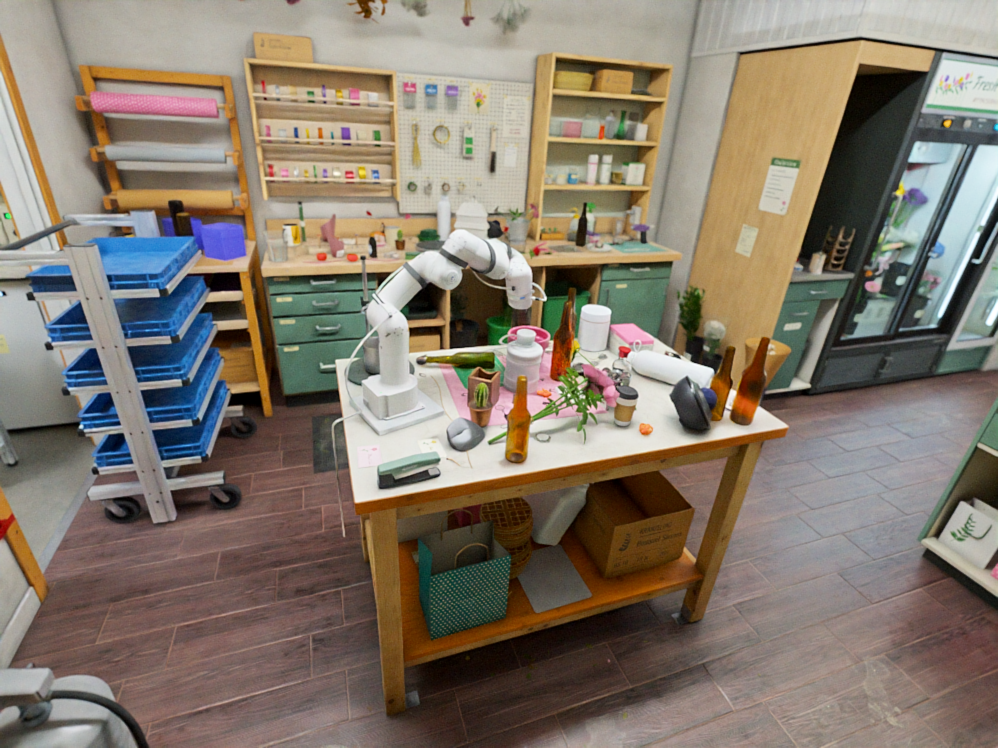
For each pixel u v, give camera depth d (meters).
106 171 2.787
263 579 1.975
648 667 1.736
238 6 2.665
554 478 1.283
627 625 1.878
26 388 2.646
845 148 3.155
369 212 3.101
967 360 4.079
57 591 1.880
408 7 2.751
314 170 2.968
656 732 1.551
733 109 3.270
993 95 2.911
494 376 1.476
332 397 3.171
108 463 2.074
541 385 1.656
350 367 1.674
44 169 2.164
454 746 1.489
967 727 1.613
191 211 2.960
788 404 3.485
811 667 1.768
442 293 3.165
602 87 3.228
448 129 3.173
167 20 2.599
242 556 2.070
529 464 1.274
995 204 3.412
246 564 2.035
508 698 1.619
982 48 2.735
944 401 3.650
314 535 2.192
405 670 1.683
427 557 1.497
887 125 2.915
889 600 2.043
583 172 3.660
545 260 3.109
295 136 2.868
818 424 3.264
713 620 1.917
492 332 3.484
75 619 1.784
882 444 3.091
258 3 2.685
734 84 3.243
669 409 1.560
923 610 2.008
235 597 1.897
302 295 2.785
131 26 2.565
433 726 1.533
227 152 2.749
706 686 1.688
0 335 2.507
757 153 3.130
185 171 2.903
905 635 1.902
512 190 3.529
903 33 2.539
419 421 1.415
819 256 3.087
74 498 2.314
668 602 1.979
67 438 2.715
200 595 1.897
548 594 1.679
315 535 2.192
